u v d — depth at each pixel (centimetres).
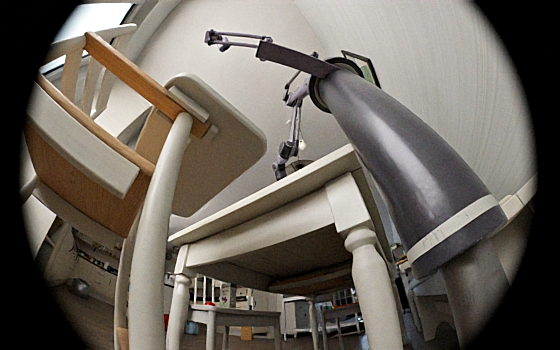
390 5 35.1
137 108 162.6
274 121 230.6
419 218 12.5
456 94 33.2
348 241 34.5
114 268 349.2
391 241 576.5
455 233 8.9
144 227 13.8
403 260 130.6
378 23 49.6
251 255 82.1
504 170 22.5
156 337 8.0
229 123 34.8
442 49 28.4
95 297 229.1
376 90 25.4
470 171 10.6
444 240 9.5
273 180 307.4
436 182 11.9
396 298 97.1
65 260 117.9
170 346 39.3
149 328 8.0
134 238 37.0
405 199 14.6
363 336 151.0
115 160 15.8
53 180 18.8
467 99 29.3
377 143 19.9
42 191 18.2
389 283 25.4
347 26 77.5
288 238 45.1
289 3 131.5
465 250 7.7
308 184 47.3
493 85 17.7
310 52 170.0
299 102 82.9
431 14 23.3
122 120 139.9
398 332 18.2
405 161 15.5
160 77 173.5
